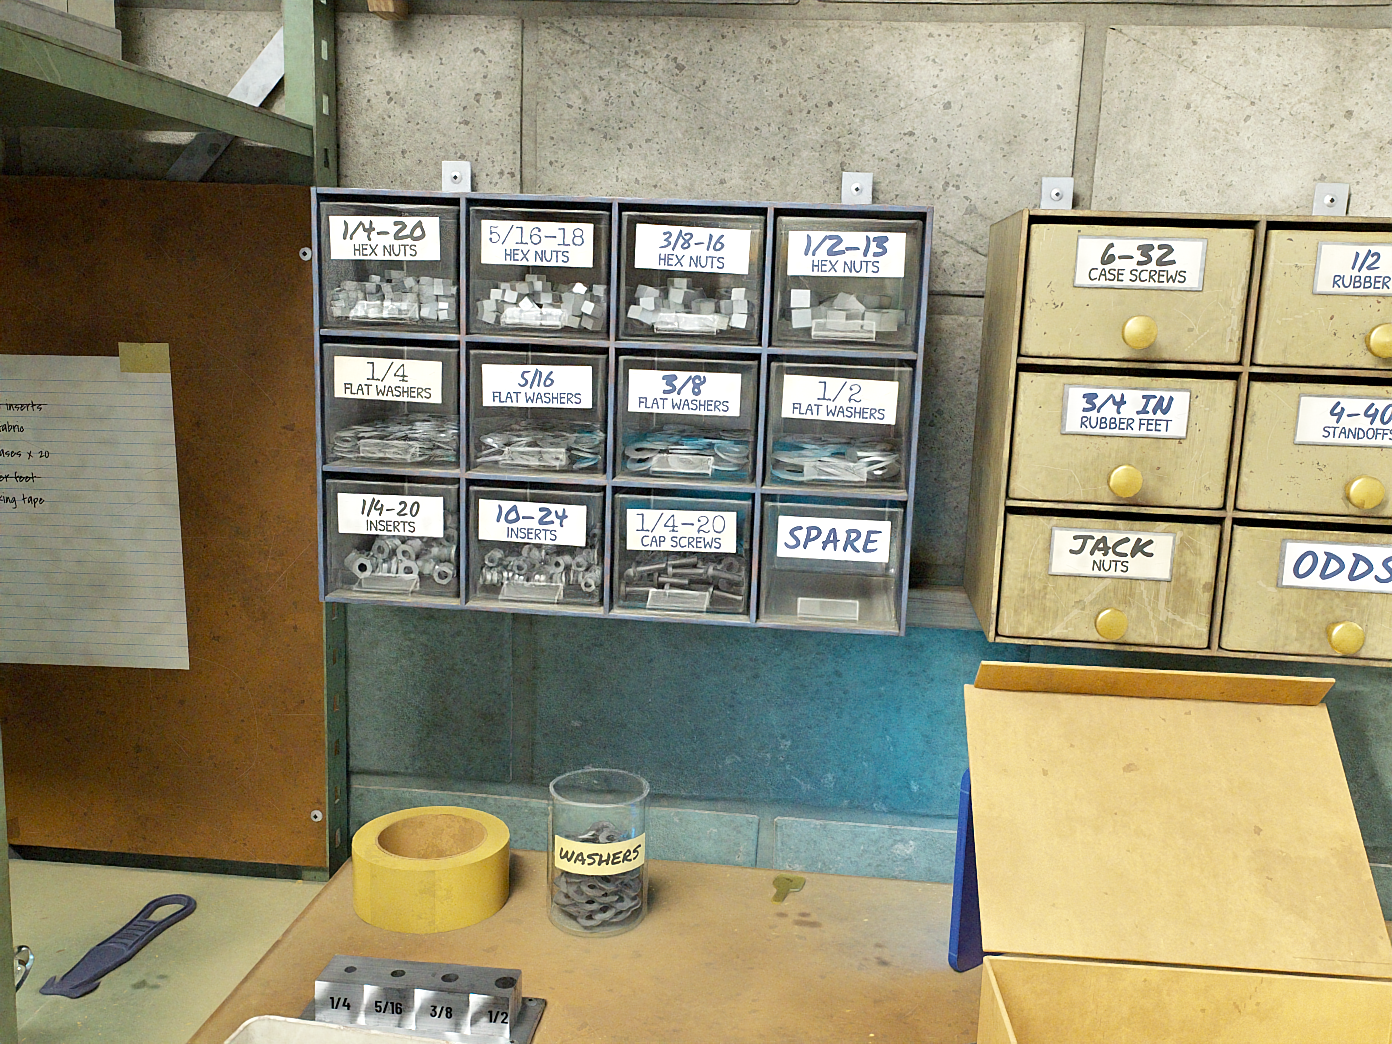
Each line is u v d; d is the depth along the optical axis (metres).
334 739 1.014
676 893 0.973
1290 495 0.771
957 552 0.972
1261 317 0.756
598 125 0.944
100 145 0.985
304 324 0.973
